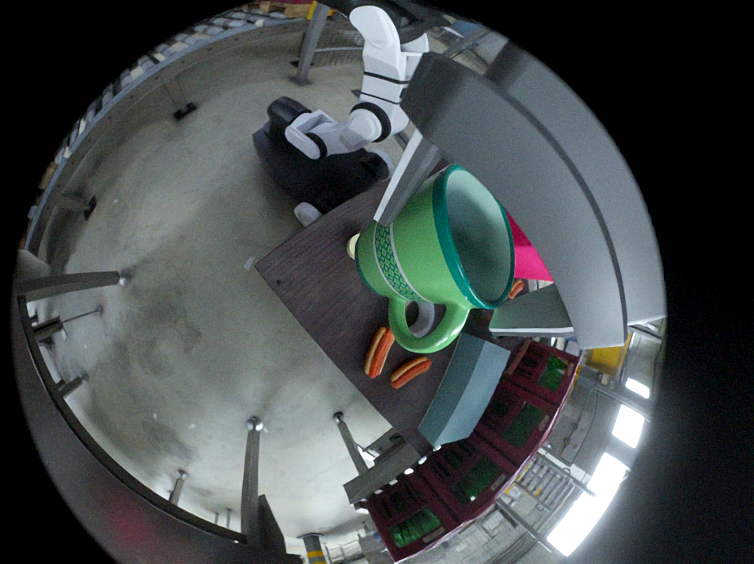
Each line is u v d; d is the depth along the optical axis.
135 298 0.734
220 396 1.009
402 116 0.337
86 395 0.612
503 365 0.532
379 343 0.441
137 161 0.498
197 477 1.067
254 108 0.658
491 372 0.509
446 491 0.500
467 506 0.398
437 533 0.368
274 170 0.692
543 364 0.589
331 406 1.235
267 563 0.227
